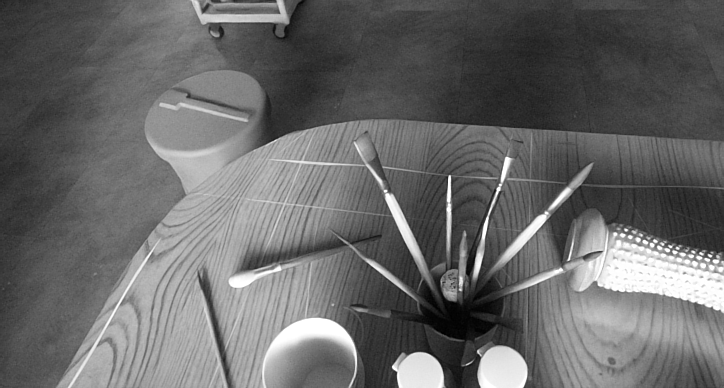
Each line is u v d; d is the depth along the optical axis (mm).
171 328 541
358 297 539
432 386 315
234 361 508
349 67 2030
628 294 505
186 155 1239
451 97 1838
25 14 2675
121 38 2393
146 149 1851
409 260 561
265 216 627
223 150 1249
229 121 1292
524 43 1996
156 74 2161
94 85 2162
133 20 2493
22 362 1349
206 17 2166
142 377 509
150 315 555
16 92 2199
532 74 1867
